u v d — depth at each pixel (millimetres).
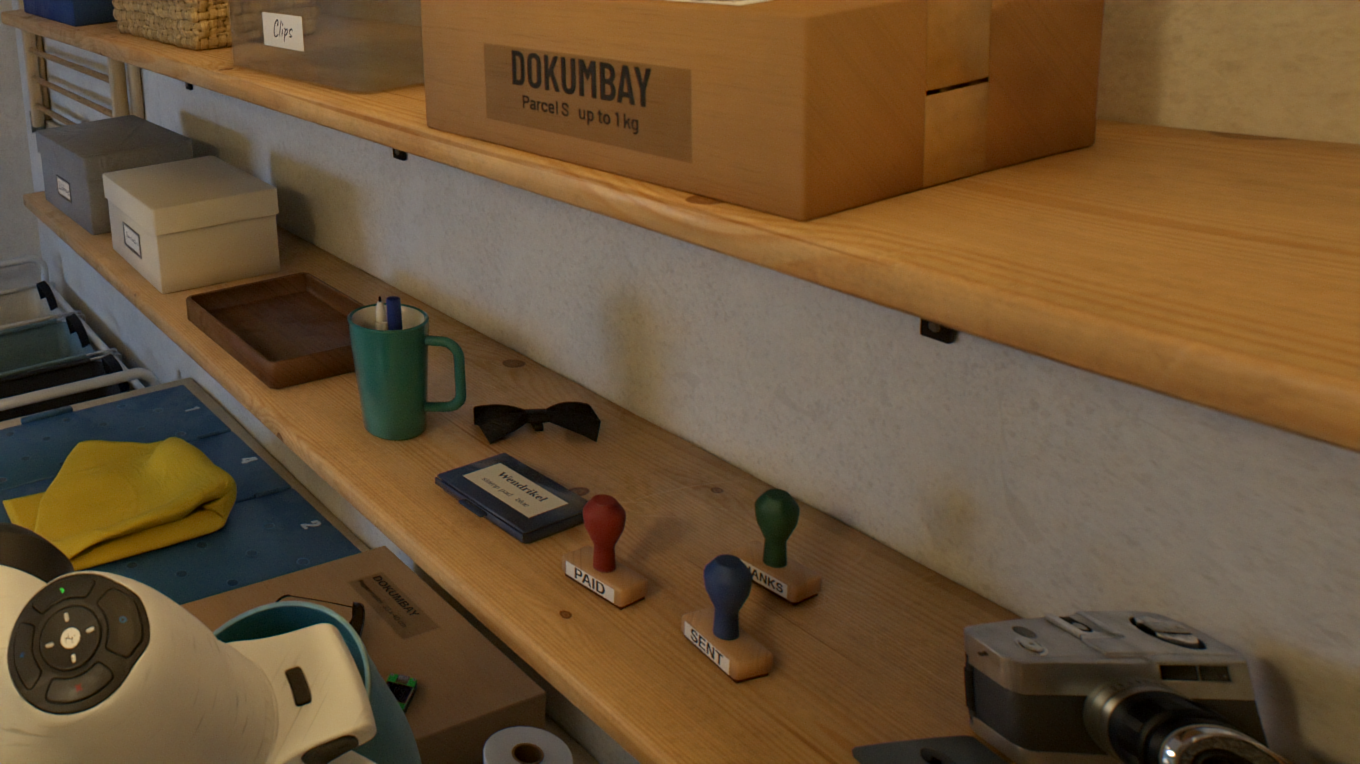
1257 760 631
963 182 579
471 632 1360
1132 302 426
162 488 1815
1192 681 653
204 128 2035
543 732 1085
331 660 646
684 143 610
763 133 562
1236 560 671
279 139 1750
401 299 1440
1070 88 603
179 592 1597
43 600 583
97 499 1826
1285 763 630
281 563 1639
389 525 964
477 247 1306
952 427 786
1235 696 657
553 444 1055
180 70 1259
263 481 1865
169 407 2159
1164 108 646
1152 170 571
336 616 846
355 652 859
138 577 1641
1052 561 742
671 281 1030
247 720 608
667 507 933
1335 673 662
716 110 587
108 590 577
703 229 590
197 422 2089
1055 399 720
